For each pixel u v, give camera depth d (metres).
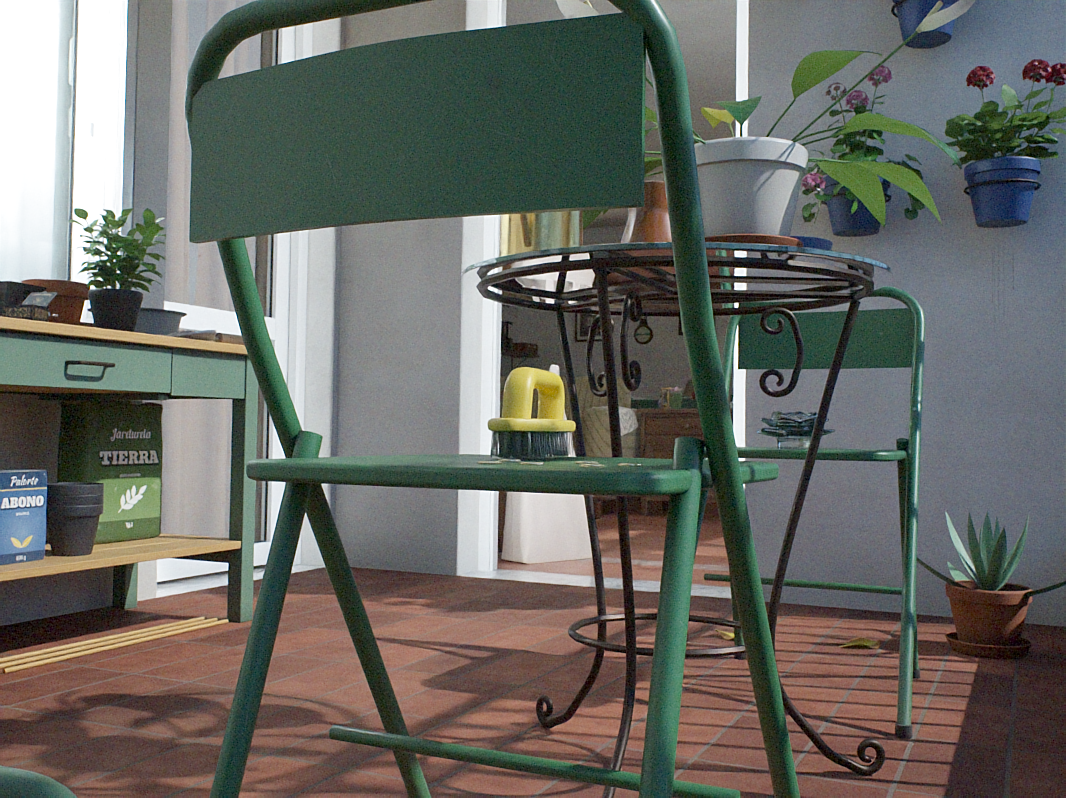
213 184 0.787
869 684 2.050
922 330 2.083
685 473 0.741
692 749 1.610
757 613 0.819
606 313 1.265
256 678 0.842
